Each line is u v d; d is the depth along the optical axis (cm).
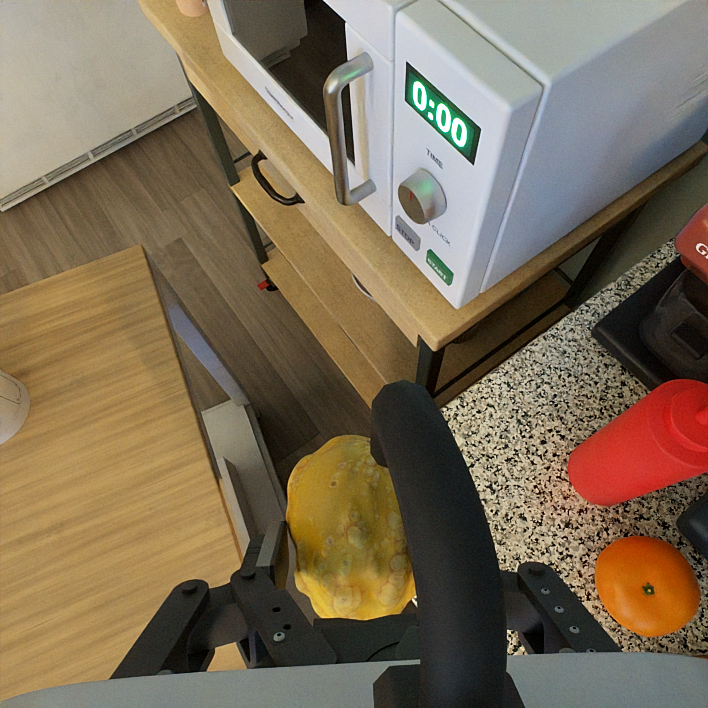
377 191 56.3
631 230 88.6
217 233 169.5
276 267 145.0
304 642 14.3
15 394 65.0
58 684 55.5
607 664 5.7
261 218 113.5
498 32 35.2
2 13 129.3
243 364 151.9
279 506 121.8
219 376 113.8
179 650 15.9
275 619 15.7
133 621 57.5
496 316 102.4
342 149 48.2
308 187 66.1
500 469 47.6
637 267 54.9
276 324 156.3
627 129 47.3
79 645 56.8
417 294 59.7
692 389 32.4
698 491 46.2
